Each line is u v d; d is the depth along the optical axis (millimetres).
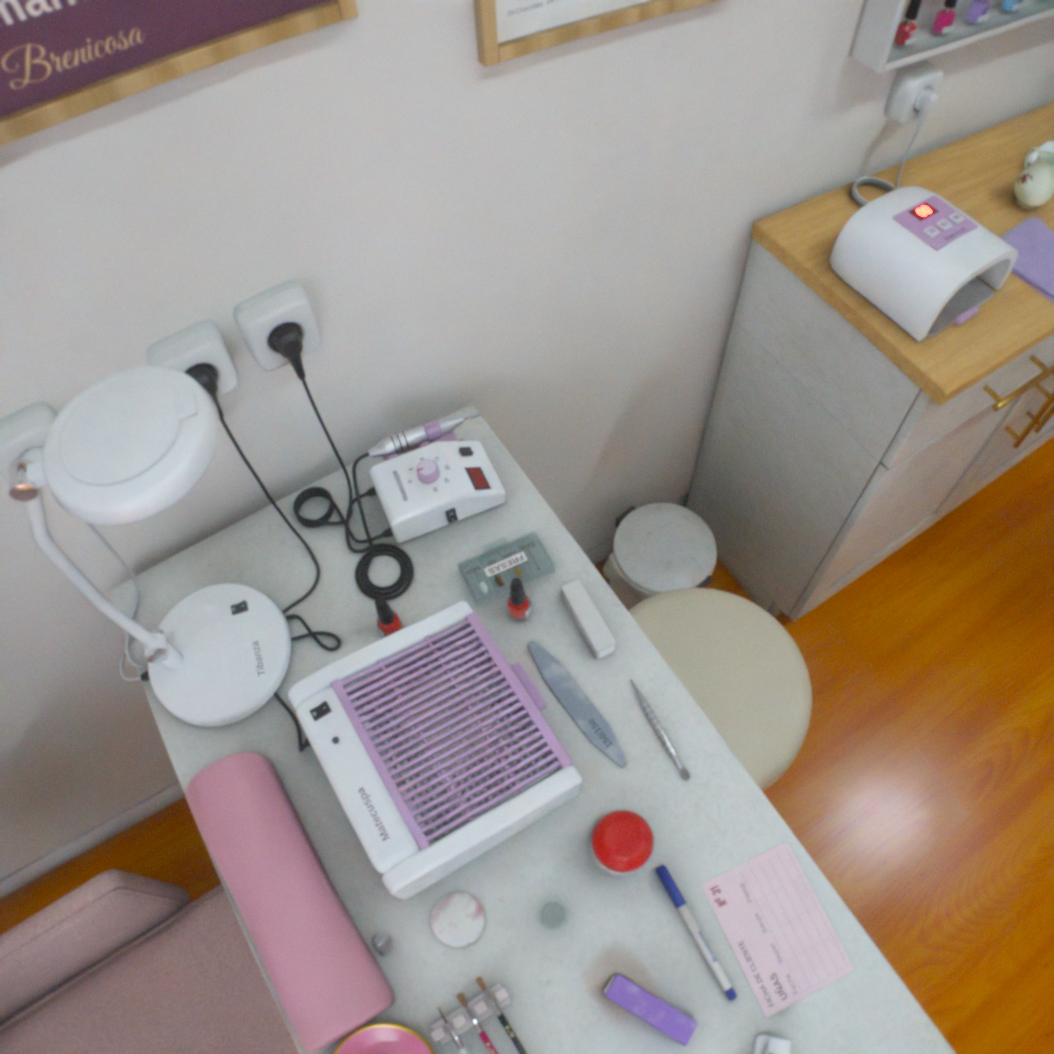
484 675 819
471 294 965
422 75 697
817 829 1515
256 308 777
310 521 979
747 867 782
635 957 741
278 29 577
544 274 1009
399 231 829
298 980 671
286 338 787
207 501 976
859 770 1572
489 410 1170
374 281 863
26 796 1235
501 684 815
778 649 1164
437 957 743
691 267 1170
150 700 879
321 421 916
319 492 1011
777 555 1579
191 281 730
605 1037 703
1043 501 1898
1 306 631
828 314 1107
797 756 1592
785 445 1370
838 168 1172
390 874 703
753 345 1308
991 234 990
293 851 745
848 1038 694
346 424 1019
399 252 851
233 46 568
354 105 684
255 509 1041
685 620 1186
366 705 825
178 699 857
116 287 686
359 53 647
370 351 943
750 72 915
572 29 723
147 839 1513
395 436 981
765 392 1345
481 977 718
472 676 843
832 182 1194
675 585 1501
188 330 763
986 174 1215
